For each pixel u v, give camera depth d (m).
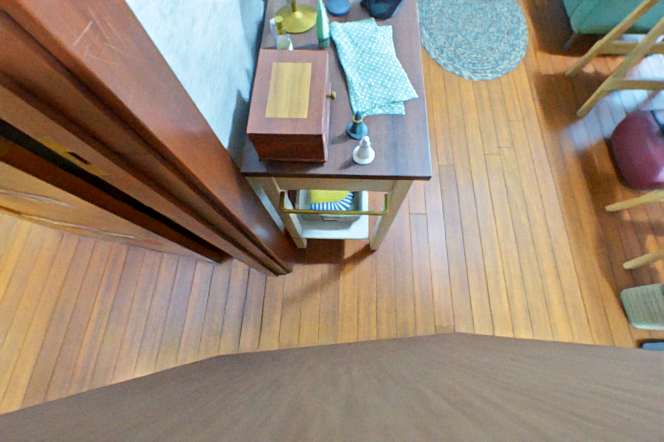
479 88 1.666
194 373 0.689
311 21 0.770
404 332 1.221
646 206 1.414
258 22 0.792
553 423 0.214
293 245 1.312
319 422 0.265
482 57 1.742
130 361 1.186
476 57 1.741
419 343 0.892
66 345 1.207
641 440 0.178
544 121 1.586
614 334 1.217
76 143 0.328
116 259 1.330
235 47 0.636
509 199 1.428
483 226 1.381
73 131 0.313
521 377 0.358
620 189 1.446
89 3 0.255
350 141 0.650
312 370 0.567
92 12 0.258
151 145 0.366
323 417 0.278
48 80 0.256
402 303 1.261
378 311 1.250
